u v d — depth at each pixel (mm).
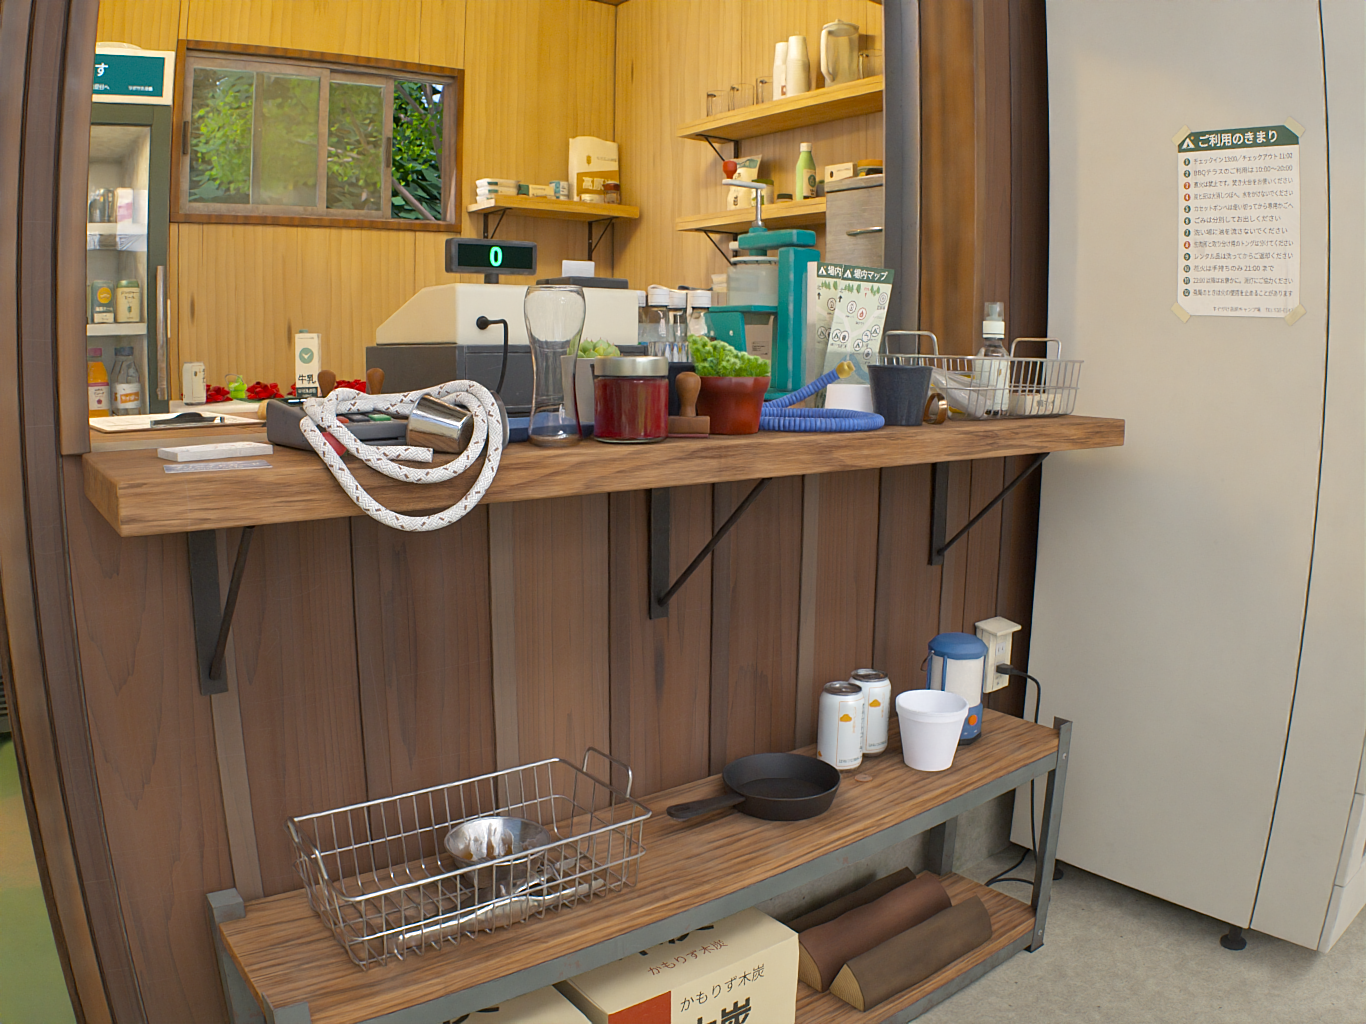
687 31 3624
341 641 1117
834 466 1151
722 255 3580
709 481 1043
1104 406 1689
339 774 1130
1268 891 1478
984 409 1407
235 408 2711
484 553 1217
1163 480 1611
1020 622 1939
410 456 840
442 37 3529
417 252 3594
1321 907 1401
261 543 1048
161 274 2410
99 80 2283
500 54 3681
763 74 3335
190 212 3091
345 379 3489
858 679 1501
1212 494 1543
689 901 1117
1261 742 1491
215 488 744
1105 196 1644
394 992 900
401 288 3575
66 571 923
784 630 1541
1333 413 1371
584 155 3835
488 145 3706
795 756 1430
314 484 794
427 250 3616
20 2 802
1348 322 1338
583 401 1170
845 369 1369
